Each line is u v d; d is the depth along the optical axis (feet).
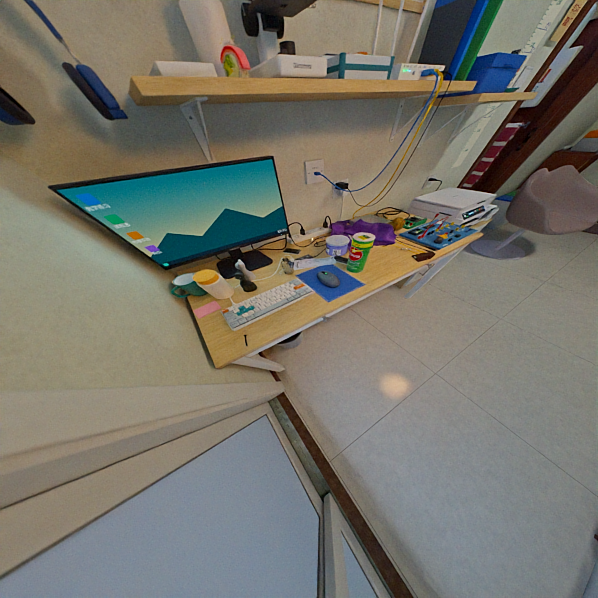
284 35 1.279
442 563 1.862
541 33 2.289
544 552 1.876
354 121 1.984
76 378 0.589
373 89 1.360
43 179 1.244
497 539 1.947
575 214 4.604
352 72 1.265
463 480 2.270
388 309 4.327
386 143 2.417
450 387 3.039
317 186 2.401
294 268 2.198
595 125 5.747
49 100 1.038
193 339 1.506
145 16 0.989
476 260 5.534
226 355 1.415
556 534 1.950
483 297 4.441
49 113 1.069
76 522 0.597
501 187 6.097
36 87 0.991
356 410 2.872
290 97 1.324
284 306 1.718
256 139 1.669
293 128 1.748
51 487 0.603
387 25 1.509
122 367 0.759
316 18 1.292
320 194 2.529
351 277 2.015
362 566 1.719
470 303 4.326
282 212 1.981
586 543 1.901
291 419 2.828
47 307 0.668
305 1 0.965
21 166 1.143
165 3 0.989
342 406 2.923
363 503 2.178
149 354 0.948
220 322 1.658
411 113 2.255
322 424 2.764
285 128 1.715
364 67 1.275
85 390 0.554
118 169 1.383
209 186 1.437
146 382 0.809
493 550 1.900
